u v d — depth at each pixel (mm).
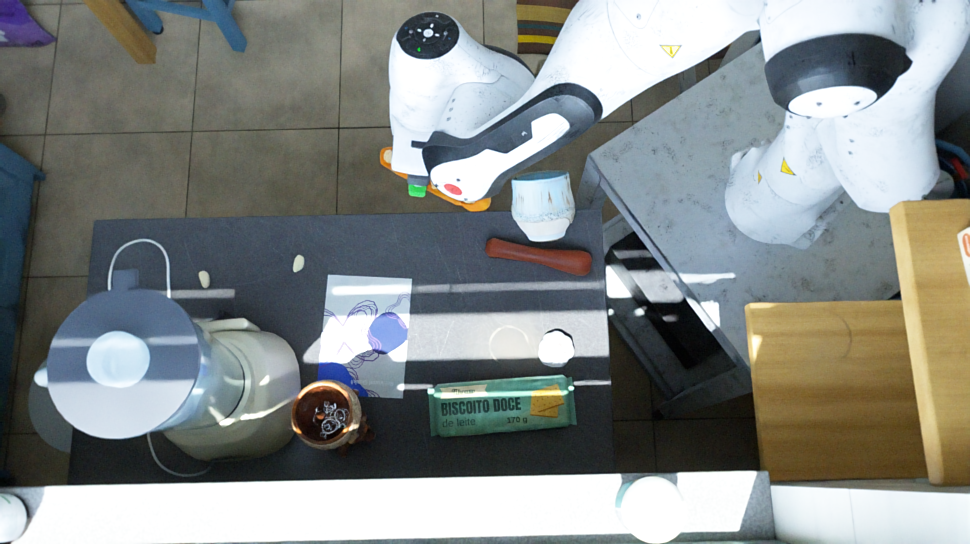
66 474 1987
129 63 2257
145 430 792
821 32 641
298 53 2261
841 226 1288
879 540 571
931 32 691
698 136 1327
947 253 601
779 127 1330
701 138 1326
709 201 1300
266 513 792
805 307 979
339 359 1187
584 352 1188
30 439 2008
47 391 1714
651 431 2004
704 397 1546
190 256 1227
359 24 2282
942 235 605
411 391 1176
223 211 2150
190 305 1209
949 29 690
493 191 917
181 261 1226
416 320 1201
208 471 1150
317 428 1017
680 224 1291
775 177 1128
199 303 1210
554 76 768
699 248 1281
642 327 1845
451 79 920
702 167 1314
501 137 830
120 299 824
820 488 674
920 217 608
